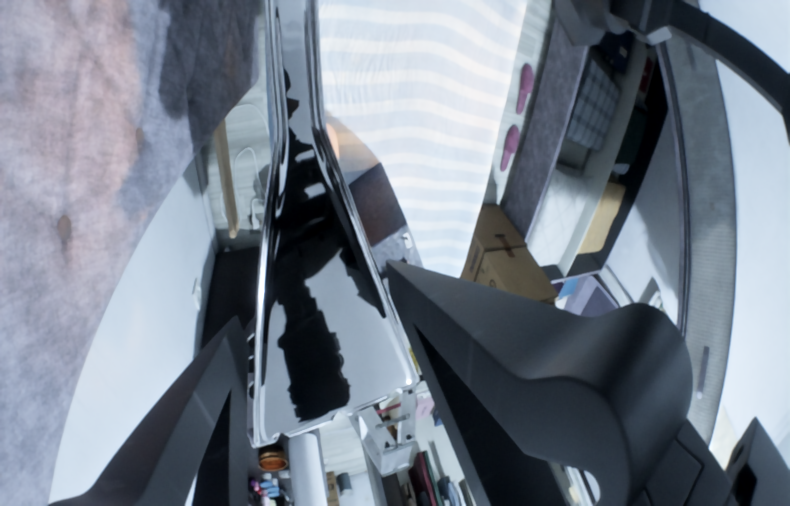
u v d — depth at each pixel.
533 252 1.745
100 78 0.181
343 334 0.080
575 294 2.532
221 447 0.058
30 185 0.101
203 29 0.434
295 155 0.057
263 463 1.022
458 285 0.061
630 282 2.047
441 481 2.302
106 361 0.369
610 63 1.139
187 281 0.884
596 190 1.617
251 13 0.712
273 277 0.066
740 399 0.794
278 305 0.069
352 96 0.340
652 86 1.341
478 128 0.418
